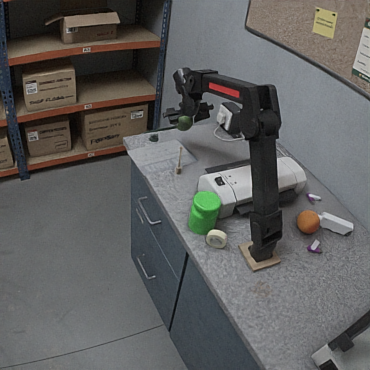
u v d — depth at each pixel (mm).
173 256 1070
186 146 1217
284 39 1121
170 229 1034
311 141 1163
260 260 825
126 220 2083
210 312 888
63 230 1951
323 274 819
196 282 934
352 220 1000
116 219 2079
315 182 1139
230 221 945
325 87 1027
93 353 1379
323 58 980
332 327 689
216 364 941
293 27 1056
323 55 975
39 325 1441
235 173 987
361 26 789
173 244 1042
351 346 483
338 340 516
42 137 2191
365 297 760
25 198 2116
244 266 824
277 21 1120
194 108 958
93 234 1961
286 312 722
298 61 1108
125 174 2431
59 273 1708
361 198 992
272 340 662
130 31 2164
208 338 951
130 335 1486
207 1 1521
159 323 1559
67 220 2019
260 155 710
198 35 1700
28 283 1621
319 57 995
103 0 1975
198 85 837
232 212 956
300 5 984
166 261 1155
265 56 1268
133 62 2617
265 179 725
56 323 1470
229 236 900
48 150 2288
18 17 1907
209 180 947
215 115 1761
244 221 951
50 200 2134
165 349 1448
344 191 1061
